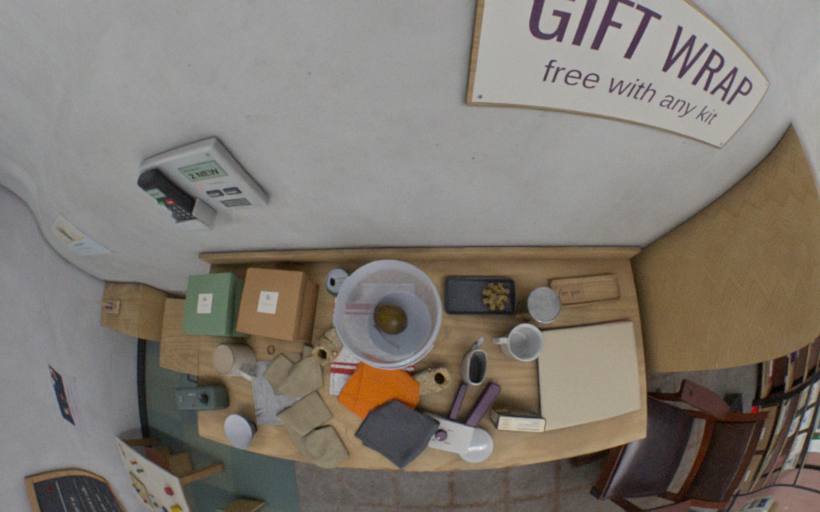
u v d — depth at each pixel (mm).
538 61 230
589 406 621
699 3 98
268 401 639
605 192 465
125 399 1119
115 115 193
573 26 187
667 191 442
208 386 587
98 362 923
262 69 227
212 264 759
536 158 388
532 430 547
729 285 410
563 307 722
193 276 622
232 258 710
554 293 626
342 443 610
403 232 632
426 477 1323
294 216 541
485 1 175
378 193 477
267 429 615
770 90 122
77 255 643
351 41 216
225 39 180
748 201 342
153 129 255
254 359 665
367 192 473
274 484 1265
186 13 127
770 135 209
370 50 227
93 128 177
